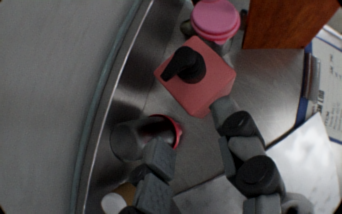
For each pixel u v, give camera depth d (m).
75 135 0.226
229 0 0.340
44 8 0.117
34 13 0.109
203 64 0.181
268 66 0.305
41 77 0.147
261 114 0.300
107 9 0.201
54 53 0.154
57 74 0.168
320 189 0.222
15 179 0.127
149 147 0.096
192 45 0.217
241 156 0.051
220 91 0.213
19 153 0.134
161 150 0.095
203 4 0.235
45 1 0.114
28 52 0.121
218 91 0.207
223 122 0.071
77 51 0.185
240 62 0.322
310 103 0.267
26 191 0.144
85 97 0.226
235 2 0.335
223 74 0.204
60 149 0.202
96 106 0.256
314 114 0.252
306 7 0.151
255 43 0.289
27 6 0.097
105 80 0.257
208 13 0.231
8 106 0.114
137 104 0.334
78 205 0.252
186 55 0.161
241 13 0.283
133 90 0.303
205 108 0.239
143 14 0.254
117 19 0.228
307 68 0.269
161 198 0.074
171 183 0.332
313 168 0.237
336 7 0.120
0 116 0.105
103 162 0.278
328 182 0.217
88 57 0.207
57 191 0.205
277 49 0.301
